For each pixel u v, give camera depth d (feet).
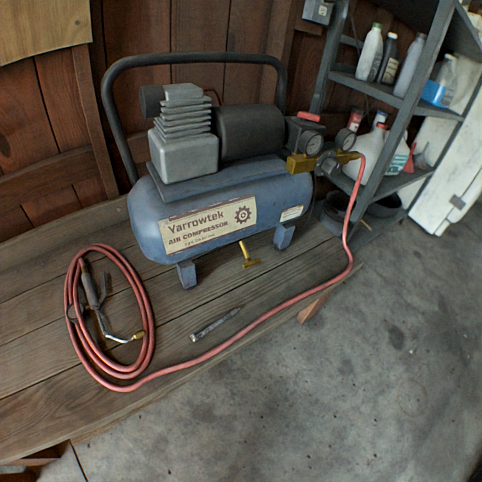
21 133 1.416
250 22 1.911
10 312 1.502
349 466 2.155
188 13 1.563
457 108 3.552
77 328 1.544
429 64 1.528
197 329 1.765
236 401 2.593
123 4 1.225
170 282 2.001
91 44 1.325
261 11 1.862
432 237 5.310
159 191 1.371
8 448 0.858
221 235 1.677
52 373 1.311
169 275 2.045
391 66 2.482
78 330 1.535
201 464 2.058
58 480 1.531
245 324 1.849
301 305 2.027
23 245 1.751
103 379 1.358
